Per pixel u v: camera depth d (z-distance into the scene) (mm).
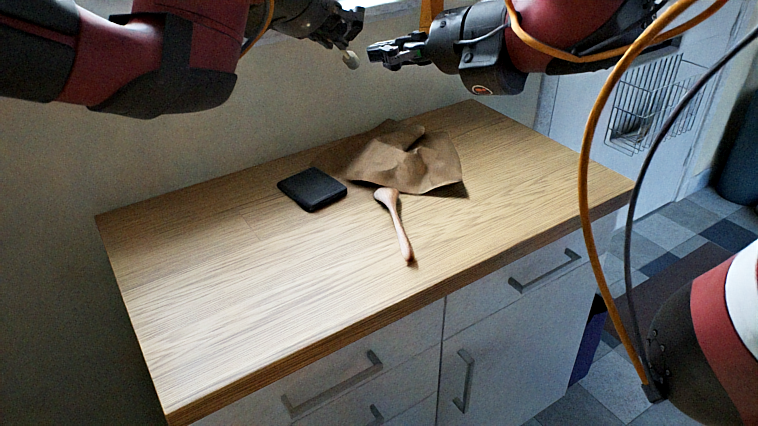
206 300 815
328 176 1063
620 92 1786
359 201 1021
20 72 325
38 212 959
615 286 2011
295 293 823
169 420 664
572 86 1629
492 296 998
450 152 1140
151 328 771
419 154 1093
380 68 1212
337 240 926
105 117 943
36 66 327
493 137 1218
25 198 936
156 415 1353
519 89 582
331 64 1138
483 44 565
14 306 1018
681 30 431
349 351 839
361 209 1000
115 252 912
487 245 907
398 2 1119
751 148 2280
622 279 2041
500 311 1042
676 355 399
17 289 1006
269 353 730
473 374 1110
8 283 991
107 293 1112
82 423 1239
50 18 326
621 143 1950
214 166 1105
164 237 943
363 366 880
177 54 380
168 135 1020
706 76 289
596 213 1009
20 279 1000
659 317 439
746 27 2014
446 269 860
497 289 995
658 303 1928
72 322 1101
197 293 827
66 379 1159
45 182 941
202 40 394
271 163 1144
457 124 1274
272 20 537
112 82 362
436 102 1355
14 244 963
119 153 987
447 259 880
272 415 812
